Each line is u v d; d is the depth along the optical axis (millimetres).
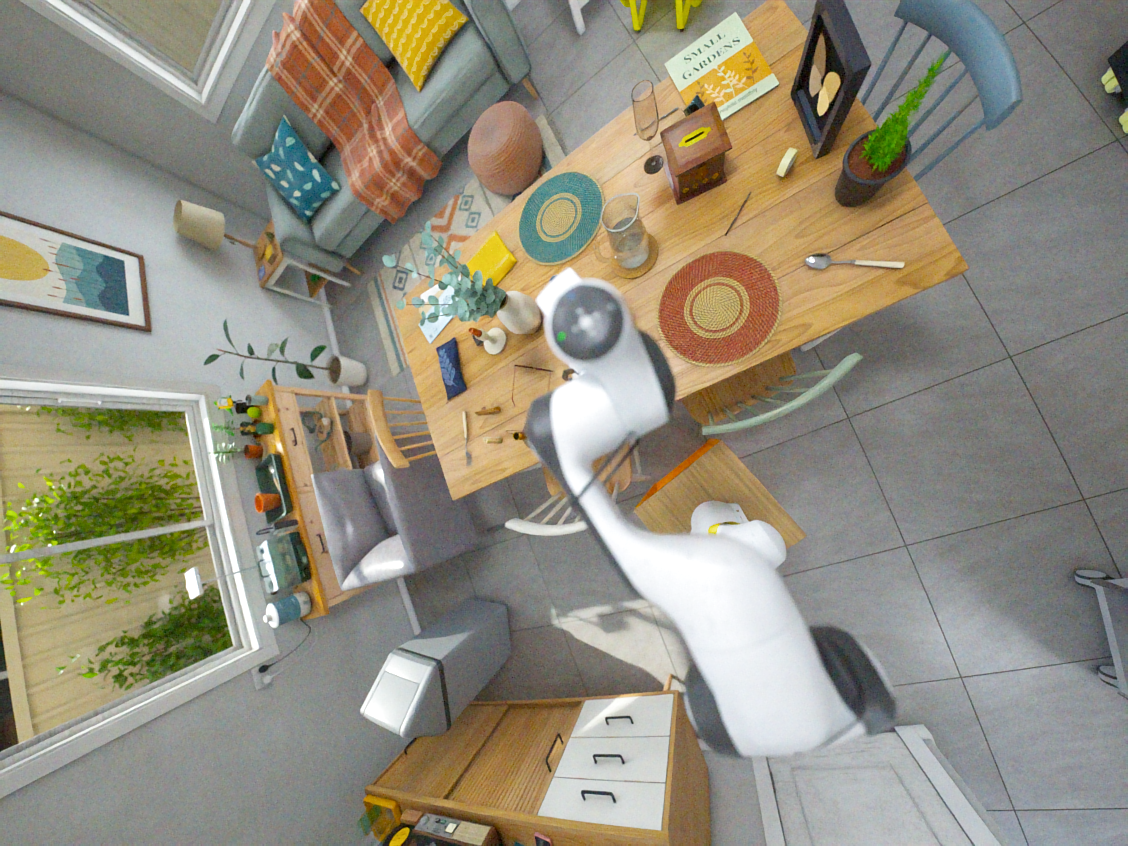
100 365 1367
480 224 1974
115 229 1571
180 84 1598
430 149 1821
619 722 1344
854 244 654
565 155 1717
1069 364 955
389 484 1352
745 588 244
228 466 1688
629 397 299
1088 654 948
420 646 1569
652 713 1323
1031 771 1010
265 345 2120
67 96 1429
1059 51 912
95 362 1355
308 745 1522
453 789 1319
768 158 714
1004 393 1033
